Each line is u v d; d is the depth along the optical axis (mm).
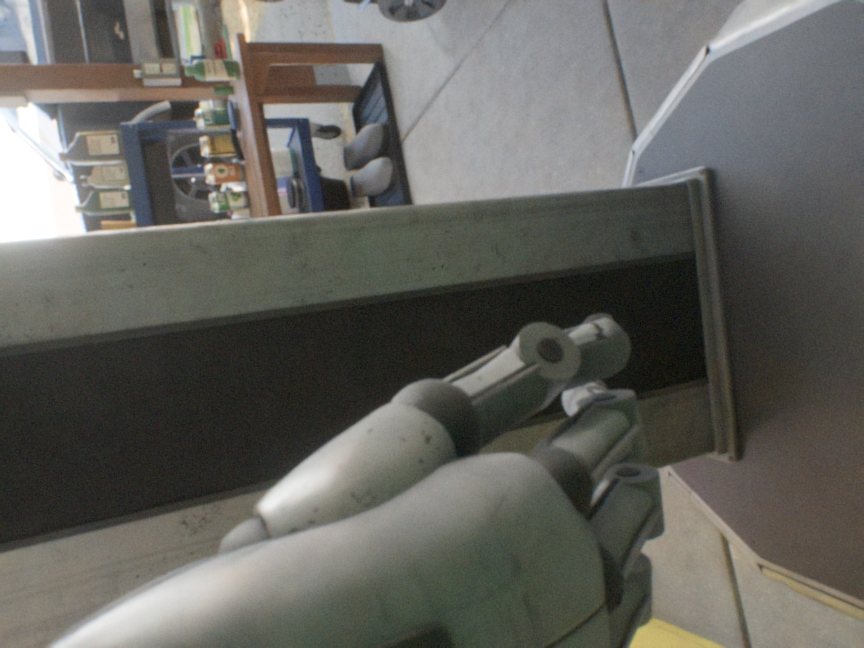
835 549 545
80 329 422
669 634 993
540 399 153
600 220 574
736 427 624
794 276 542
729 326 614
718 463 653
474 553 108
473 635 105
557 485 125
